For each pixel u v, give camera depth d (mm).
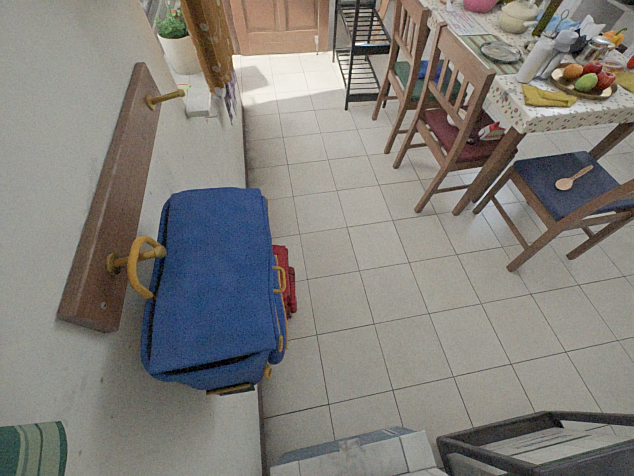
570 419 1035
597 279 1548
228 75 727
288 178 1900
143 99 459
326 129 2181
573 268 1581
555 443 929
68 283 270
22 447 186
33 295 237
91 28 375
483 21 1530
